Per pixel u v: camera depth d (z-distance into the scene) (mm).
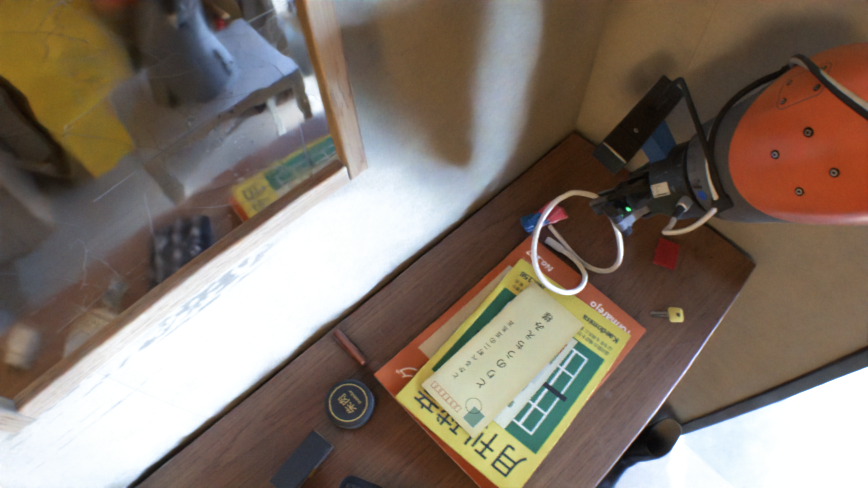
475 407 542
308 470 506
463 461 516
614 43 651
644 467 1329
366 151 450
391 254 635
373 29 352
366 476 524
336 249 527
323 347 613
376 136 446
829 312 613
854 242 523
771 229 624
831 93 228
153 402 451
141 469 516
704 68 562
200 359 468
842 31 400
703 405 1043
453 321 612
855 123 218
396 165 504
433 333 604
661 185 410
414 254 690
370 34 353
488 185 720
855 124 218
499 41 485
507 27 477
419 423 542
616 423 546
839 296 584
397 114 446
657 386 568
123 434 445
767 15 454
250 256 425
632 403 559
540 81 615
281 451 540
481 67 494
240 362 532
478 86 515
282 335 564
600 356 572
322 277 544
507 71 538
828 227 544
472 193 696
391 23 361
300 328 586
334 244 517
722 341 858
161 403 463
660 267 662
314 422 560
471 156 615
